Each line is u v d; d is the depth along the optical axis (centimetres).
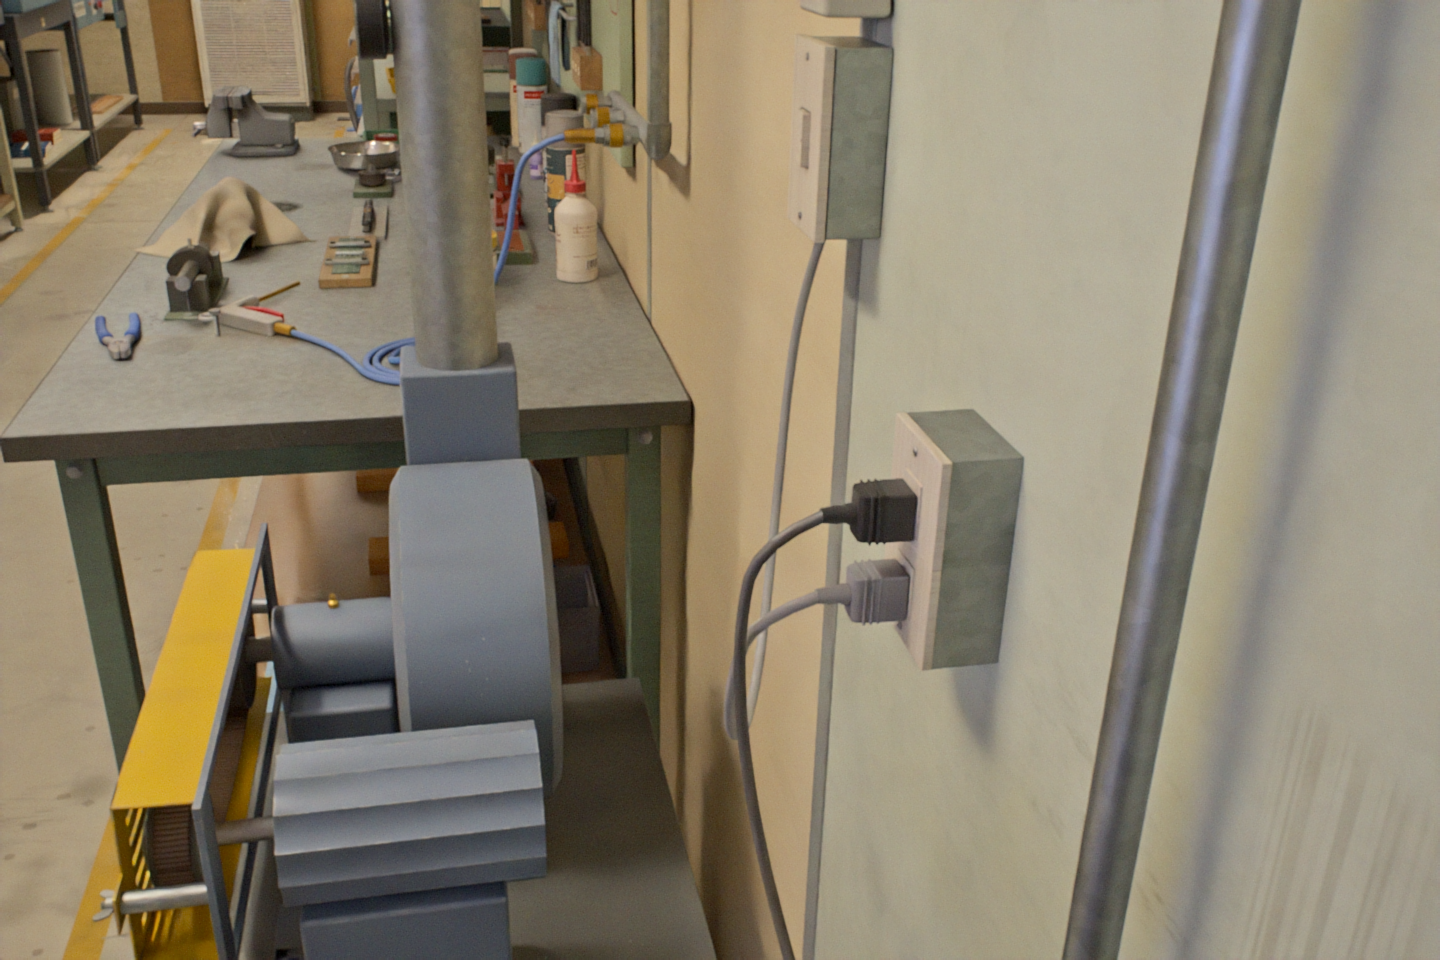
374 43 113.5
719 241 134.5
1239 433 47.5
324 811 96.4
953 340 73.8
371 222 225.0
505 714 113.7
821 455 102.1
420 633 111.4
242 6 771.6
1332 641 43.1
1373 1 39.3
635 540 162.9
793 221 88.5
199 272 183.3
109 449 142.0
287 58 788.3
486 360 127.0
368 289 192.1
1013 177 64.7
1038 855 67.1
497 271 156.3
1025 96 62.8
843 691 100.4
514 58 288.8
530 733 103.0
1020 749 68.5
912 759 85.5
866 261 88.1
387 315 180.9
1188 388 43.0
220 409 147.7
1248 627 47.7
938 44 73.2
